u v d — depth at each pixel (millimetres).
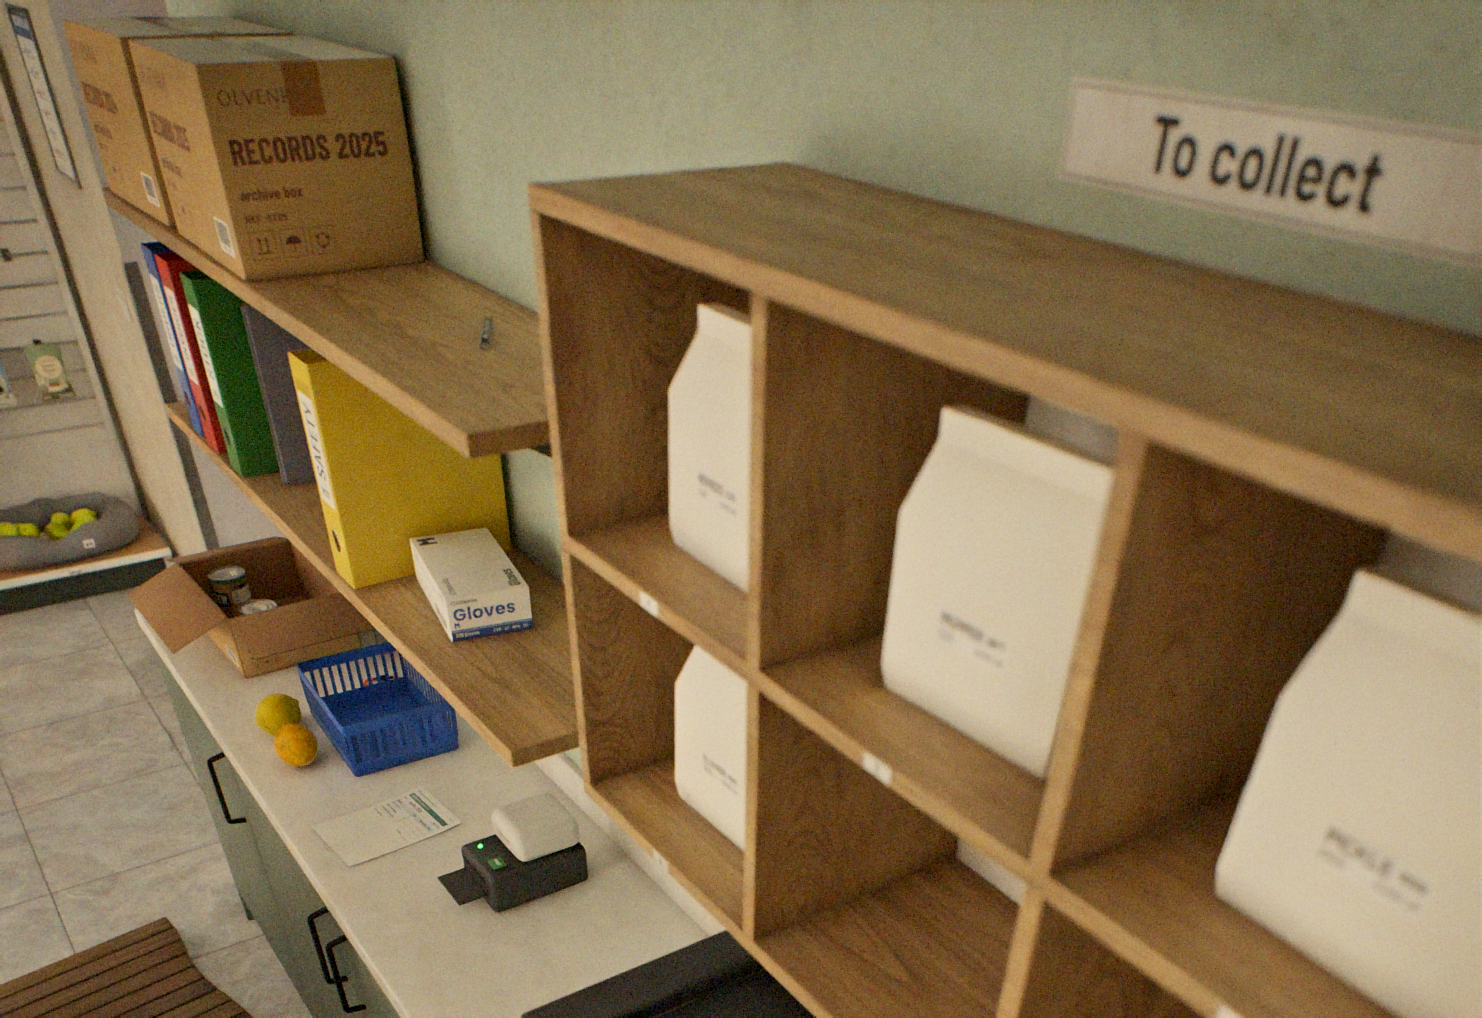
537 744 1520
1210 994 698
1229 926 744
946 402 933
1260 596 732
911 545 879
